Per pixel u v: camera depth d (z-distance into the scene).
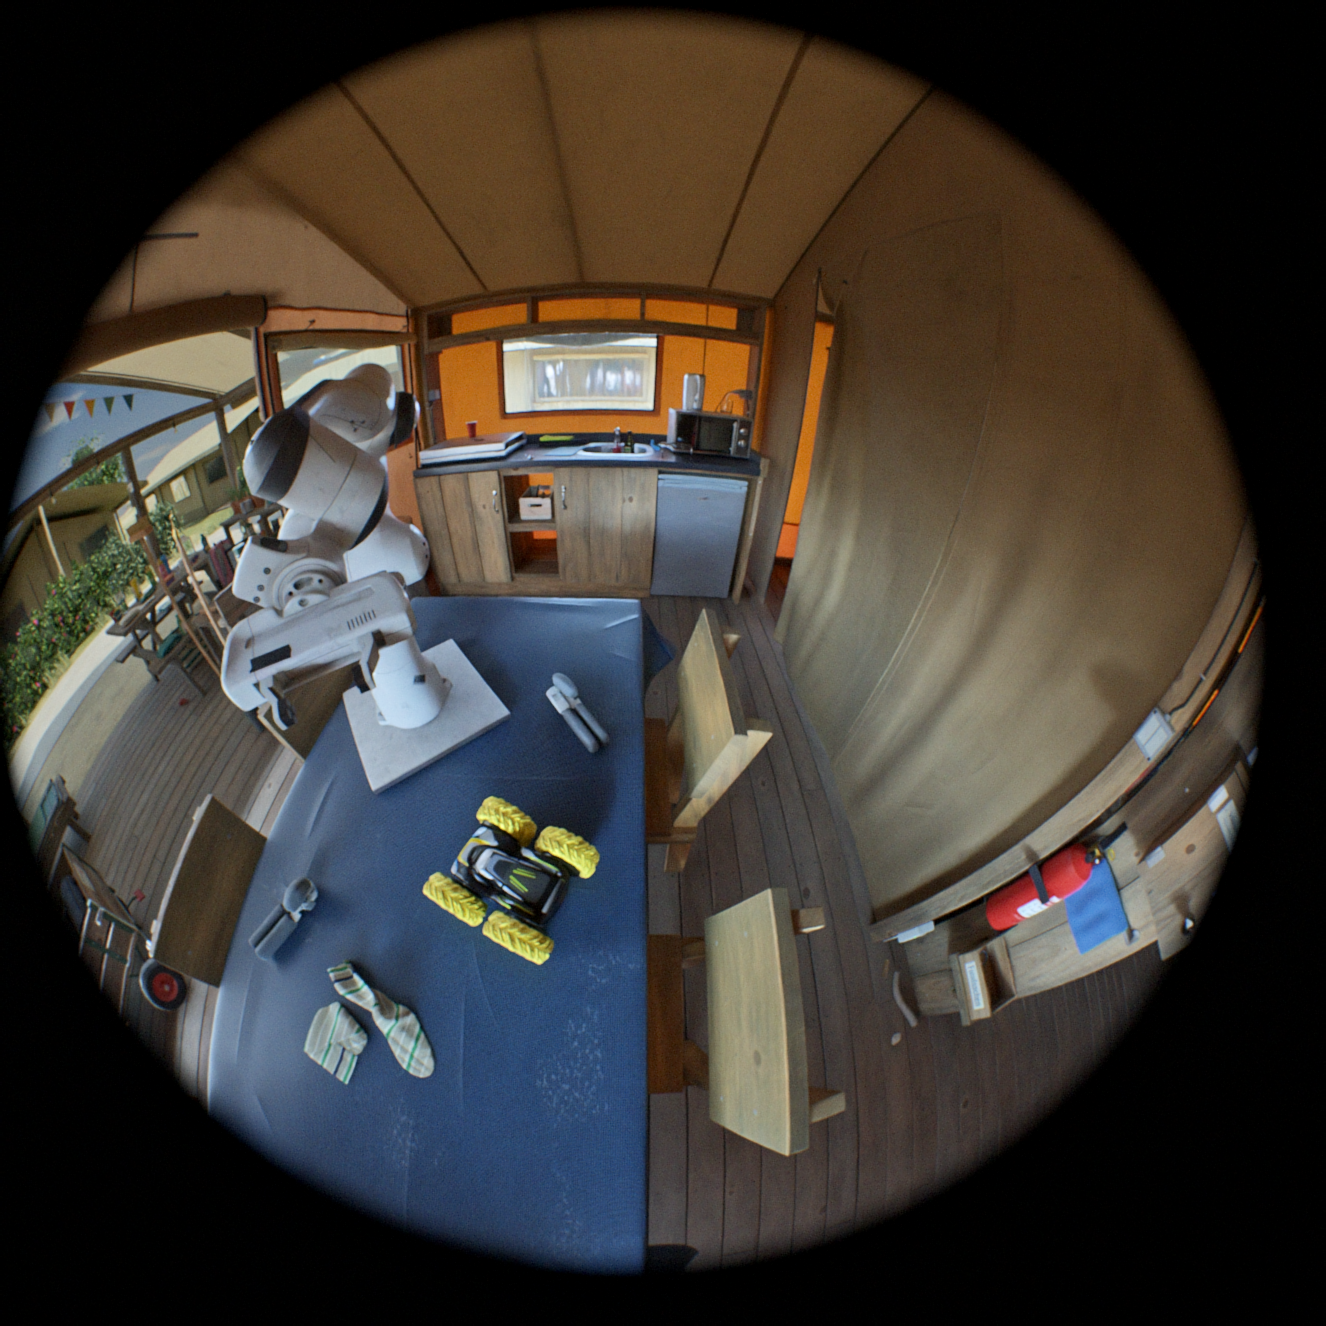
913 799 0.932
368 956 0.340
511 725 0.727
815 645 1.683
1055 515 0.439
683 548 2.313
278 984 0.240
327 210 0.539
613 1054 0.287
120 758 0.874
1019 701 0.577
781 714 1.766
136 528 0.553
